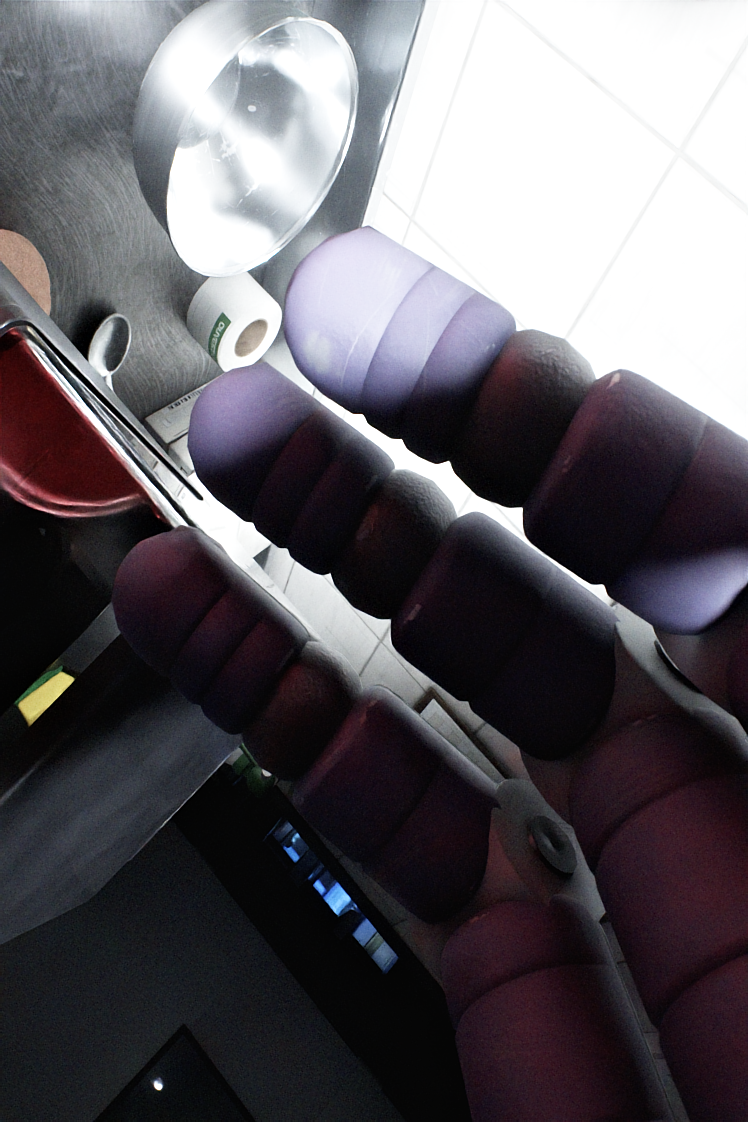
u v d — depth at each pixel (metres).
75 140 0.449
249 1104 2.006
